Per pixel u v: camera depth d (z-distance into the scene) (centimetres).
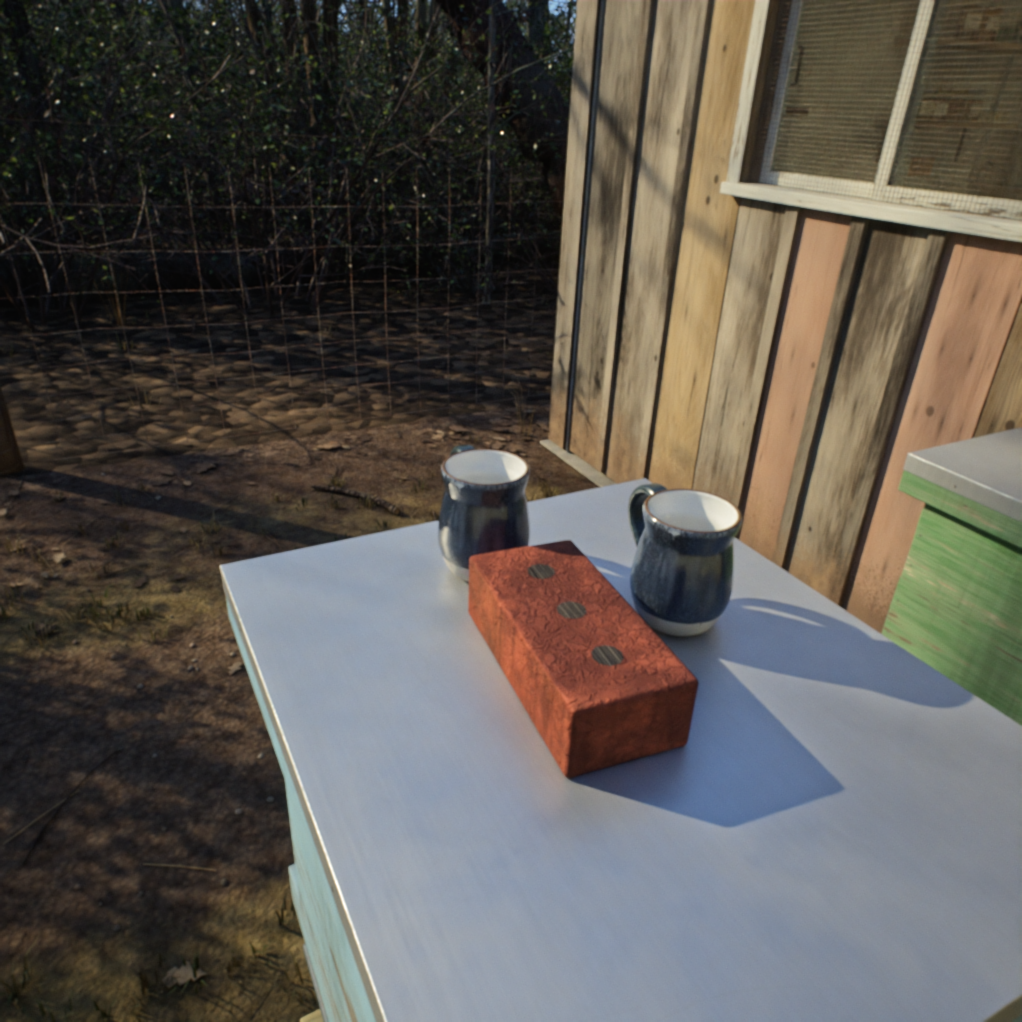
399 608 65.6
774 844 46.3
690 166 252.5
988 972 40.3
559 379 344.6
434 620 64.3
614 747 50.0
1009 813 49.4
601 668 50.8
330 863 43.9
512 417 392.2
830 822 48.0
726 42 230.8
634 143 272.2
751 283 238.6
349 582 68.8
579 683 49.4
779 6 215.2
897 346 197.9
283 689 56.3
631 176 276.8
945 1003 38.8
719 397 260.1
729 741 53.6
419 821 46.6
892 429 205.4
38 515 284.3
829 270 213.5
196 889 156.2
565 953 39.9
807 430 227.9
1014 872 45.6
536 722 53.2
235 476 319.8
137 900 153.8
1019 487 104.1
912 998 38.9
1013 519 101.8
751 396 245.0
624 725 49.4
